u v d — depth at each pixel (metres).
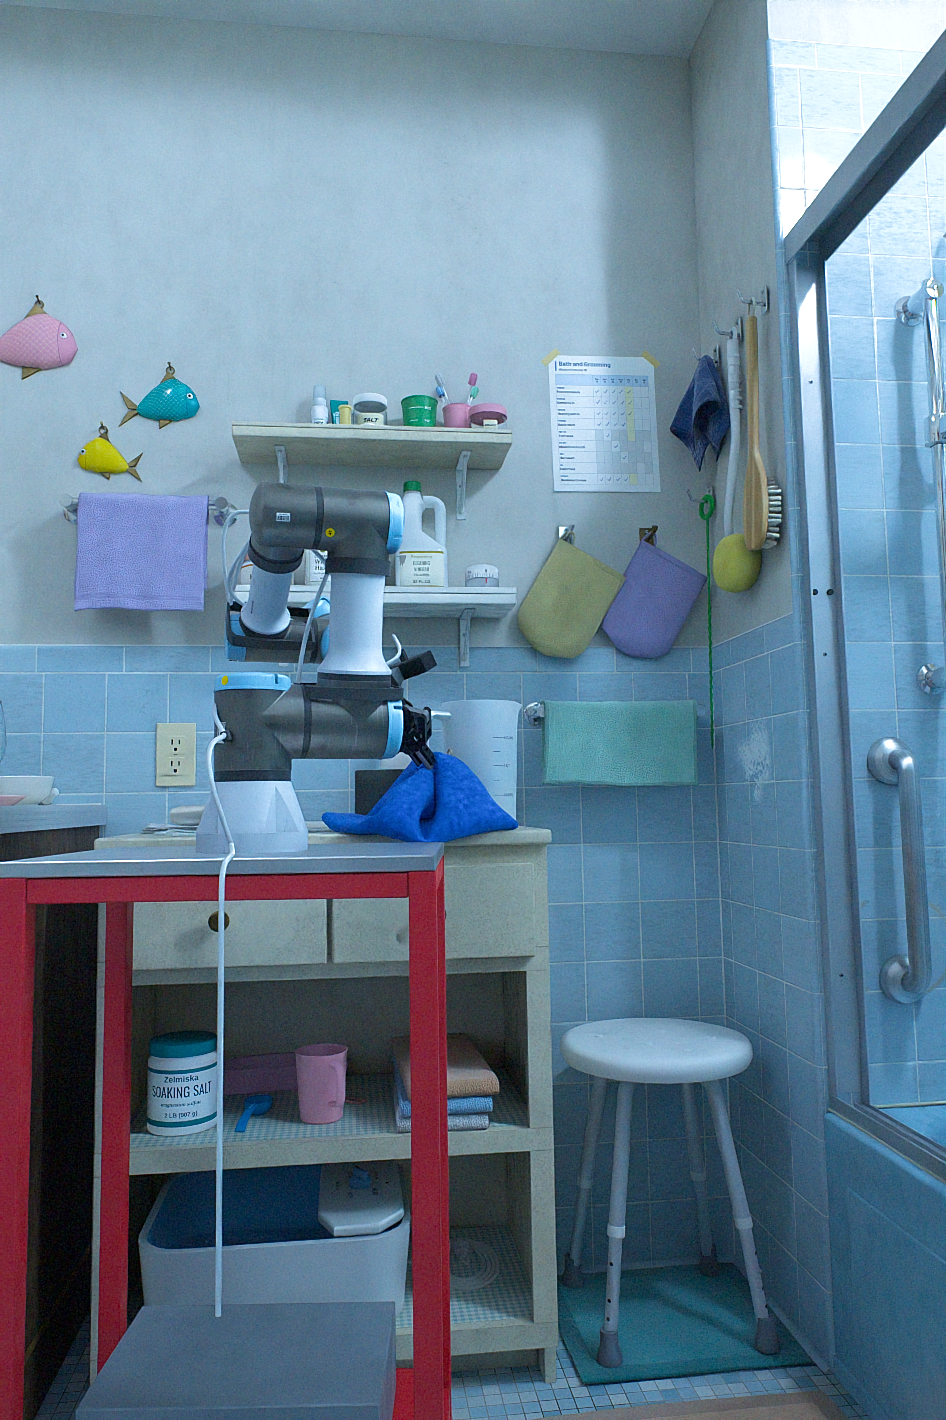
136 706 1.820
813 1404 1.396
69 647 1.816
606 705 1.850
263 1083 1.688
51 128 1.911
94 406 1.869
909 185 1.696
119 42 1.945
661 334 2.024
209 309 1.914
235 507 1.878
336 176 1.972
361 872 1.021
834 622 1.597
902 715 1.600
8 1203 0.972
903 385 1.658
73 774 1.794
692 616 1.973
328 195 1.966
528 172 2.023
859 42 1.718
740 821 1.820
